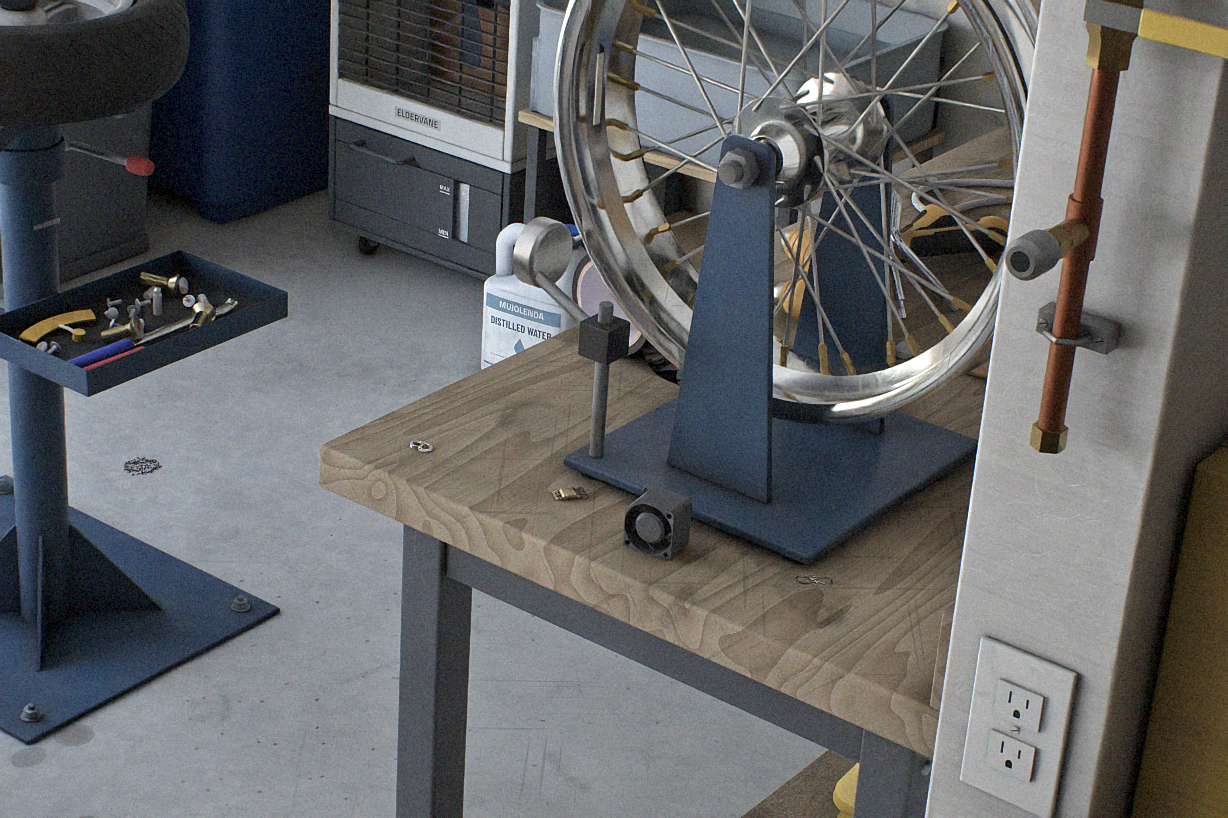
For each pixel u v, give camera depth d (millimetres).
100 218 4452
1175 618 1550
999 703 1585
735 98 3840
